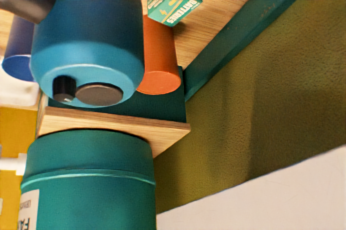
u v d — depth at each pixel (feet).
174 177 2.558
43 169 1.978
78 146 1.991
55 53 0.873
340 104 1.310
